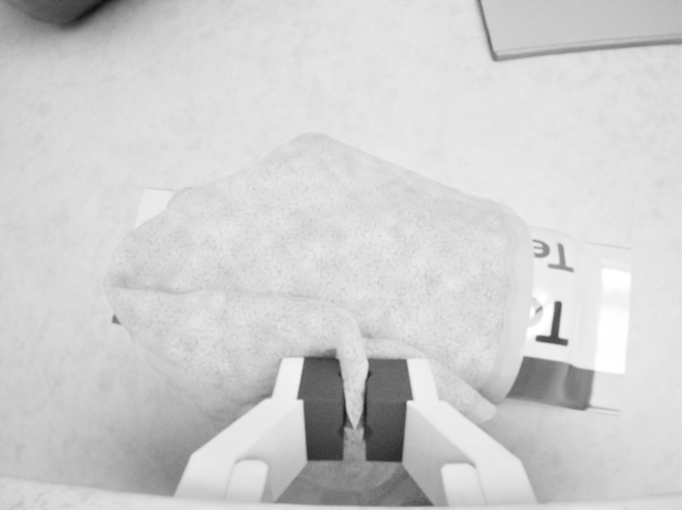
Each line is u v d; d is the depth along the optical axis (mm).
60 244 206
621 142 171
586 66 179
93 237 204
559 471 153
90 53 226
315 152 132
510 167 177
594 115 174
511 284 110
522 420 159
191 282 119
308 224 120
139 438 182
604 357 134
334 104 195
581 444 153
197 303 105
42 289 204
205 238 119
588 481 151
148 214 171
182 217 120
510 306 109
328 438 89
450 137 183
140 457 181
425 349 113
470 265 113
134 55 220
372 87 193
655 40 171
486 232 118
